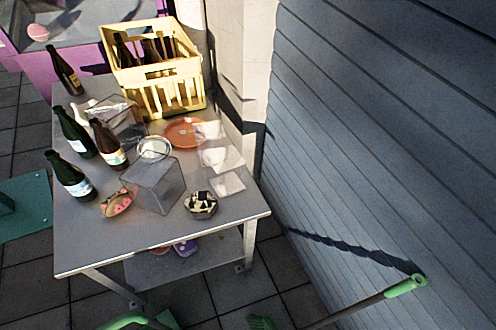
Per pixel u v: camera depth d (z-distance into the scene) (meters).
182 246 1.265
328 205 1.003
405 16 0.499
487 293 0.526
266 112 1.257
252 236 1.114
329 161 0.904
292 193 1.286
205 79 1.437
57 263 0.786
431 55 0.479
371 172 0.722
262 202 0.922
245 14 0.874
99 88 1.296
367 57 0.610
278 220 1.625
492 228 0.486
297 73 0.907
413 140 0.569
